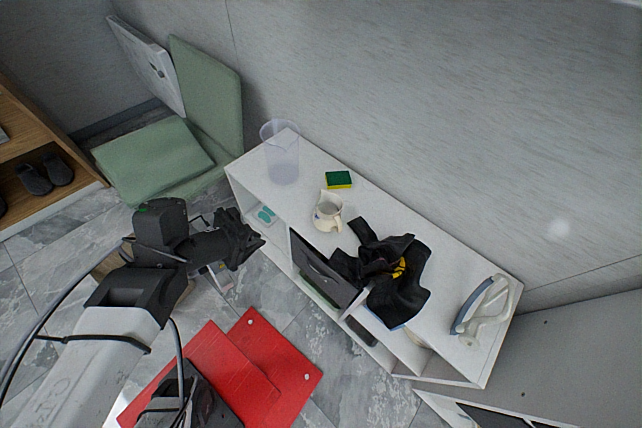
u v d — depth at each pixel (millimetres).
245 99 1041
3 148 1086
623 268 468
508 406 540
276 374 995
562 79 370
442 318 585
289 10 623
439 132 552
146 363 1004
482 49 412
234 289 1184
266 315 1127
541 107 406
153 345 1040
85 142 1674
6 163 1415
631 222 419
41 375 966
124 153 941
